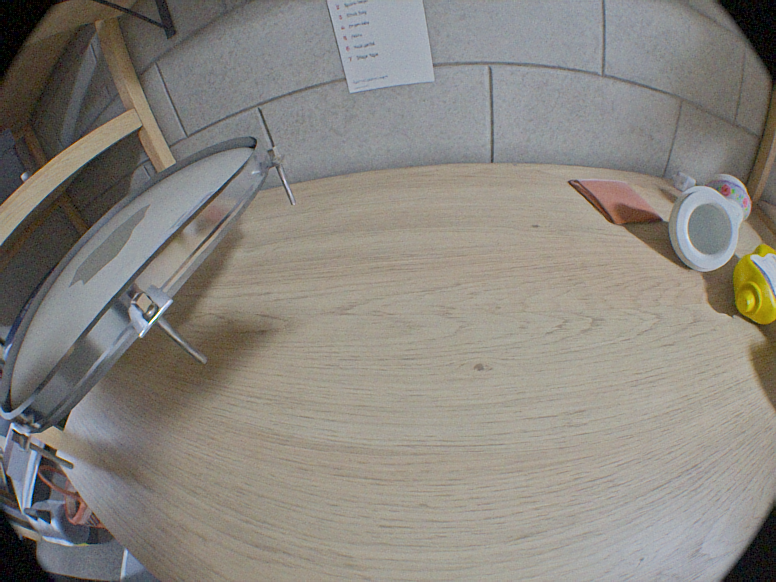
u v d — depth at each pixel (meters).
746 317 0.146
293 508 0.156
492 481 0.151
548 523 0.121
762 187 0.211
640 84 0.257
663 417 0.137
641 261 0.243
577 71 0.287
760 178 0.203
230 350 0.265
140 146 0.453
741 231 0.226
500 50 0.298
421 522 0.141
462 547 0.125
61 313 0.118
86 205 0.595
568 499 0.127
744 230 0.225
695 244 0.227
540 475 0.145
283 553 0.132
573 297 0.234
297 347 0.255
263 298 0.310
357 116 0.419
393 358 0.230
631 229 0.280
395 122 0.421
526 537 0.119
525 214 0.331
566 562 0.097
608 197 0.320
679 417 0.130
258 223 0.441
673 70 0.204
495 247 0.298
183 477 0.174
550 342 0.210
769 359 0.102
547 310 0.231
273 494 0.164
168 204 0.184
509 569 0.106
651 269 0.232
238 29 0.288
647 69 0.230
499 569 0.108
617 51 0.233
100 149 0.293
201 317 0.309
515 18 0.251
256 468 0.180
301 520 0.150
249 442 0.195
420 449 0.176
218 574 0.115
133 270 0.118
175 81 0.347
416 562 0.122
